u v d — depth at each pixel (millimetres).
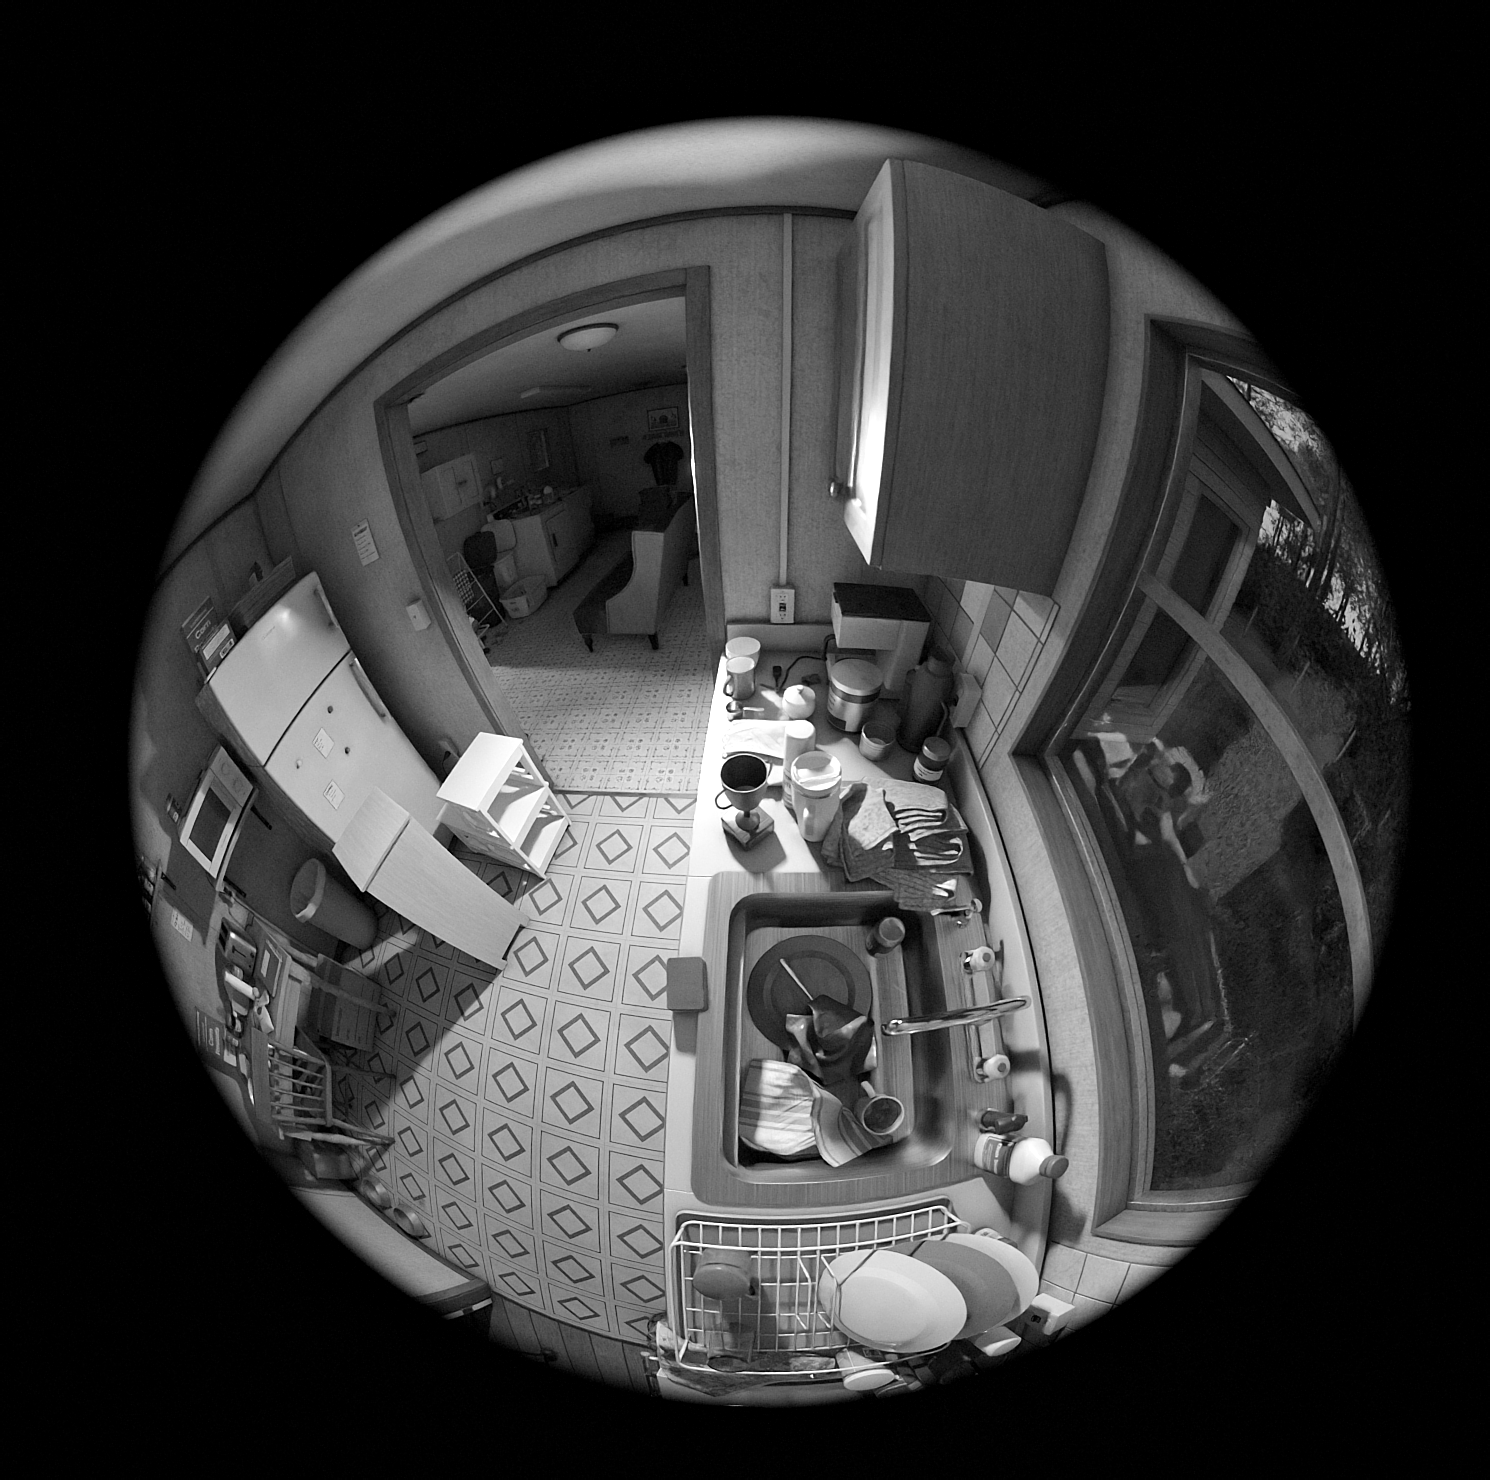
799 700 990
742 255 362
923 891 702
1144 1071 259
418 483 749
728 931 682
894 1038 682
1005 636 675
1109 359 186
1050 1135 315
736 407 712
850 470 582
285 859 878
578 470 4927
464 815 1324
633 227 235
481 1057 1059
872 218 148
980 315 210
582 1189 755
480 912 1212
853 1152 487
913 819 752
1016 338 222
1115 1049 309
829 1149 482
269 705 559
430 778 1562
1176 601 296
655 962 1448
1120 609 411
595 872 1704
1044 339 207
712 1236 299
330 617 790
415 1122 719
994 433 341
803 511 933
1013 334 218
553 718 2396
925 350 270
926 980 673
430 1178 529
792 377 648
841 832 778
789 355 594
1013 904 601
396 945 1302
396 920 1392
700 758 2168
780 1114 545
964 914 661
